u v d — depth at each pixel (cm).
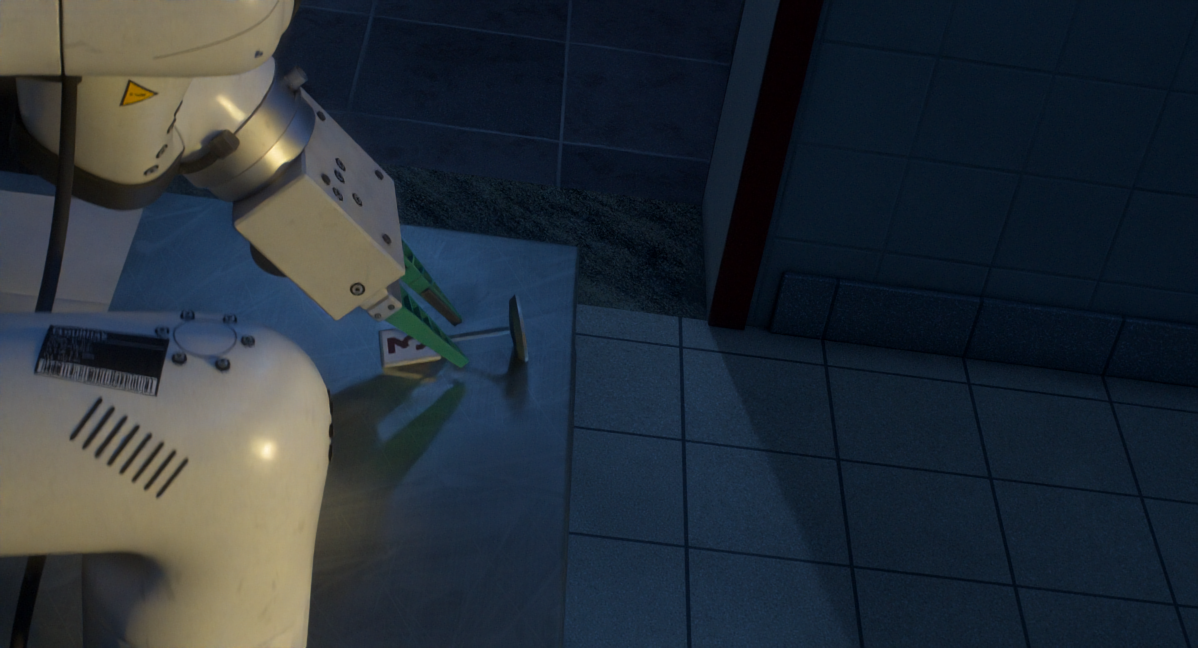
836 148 247.8
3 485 58.9
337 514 99.3
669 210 286.2
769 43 238.9
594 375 250.8
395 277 102.2
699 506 232.8
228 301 112.6
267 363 61.7
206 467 60.5
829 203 252.9
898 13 236.1
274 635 66.3
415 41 316.7
